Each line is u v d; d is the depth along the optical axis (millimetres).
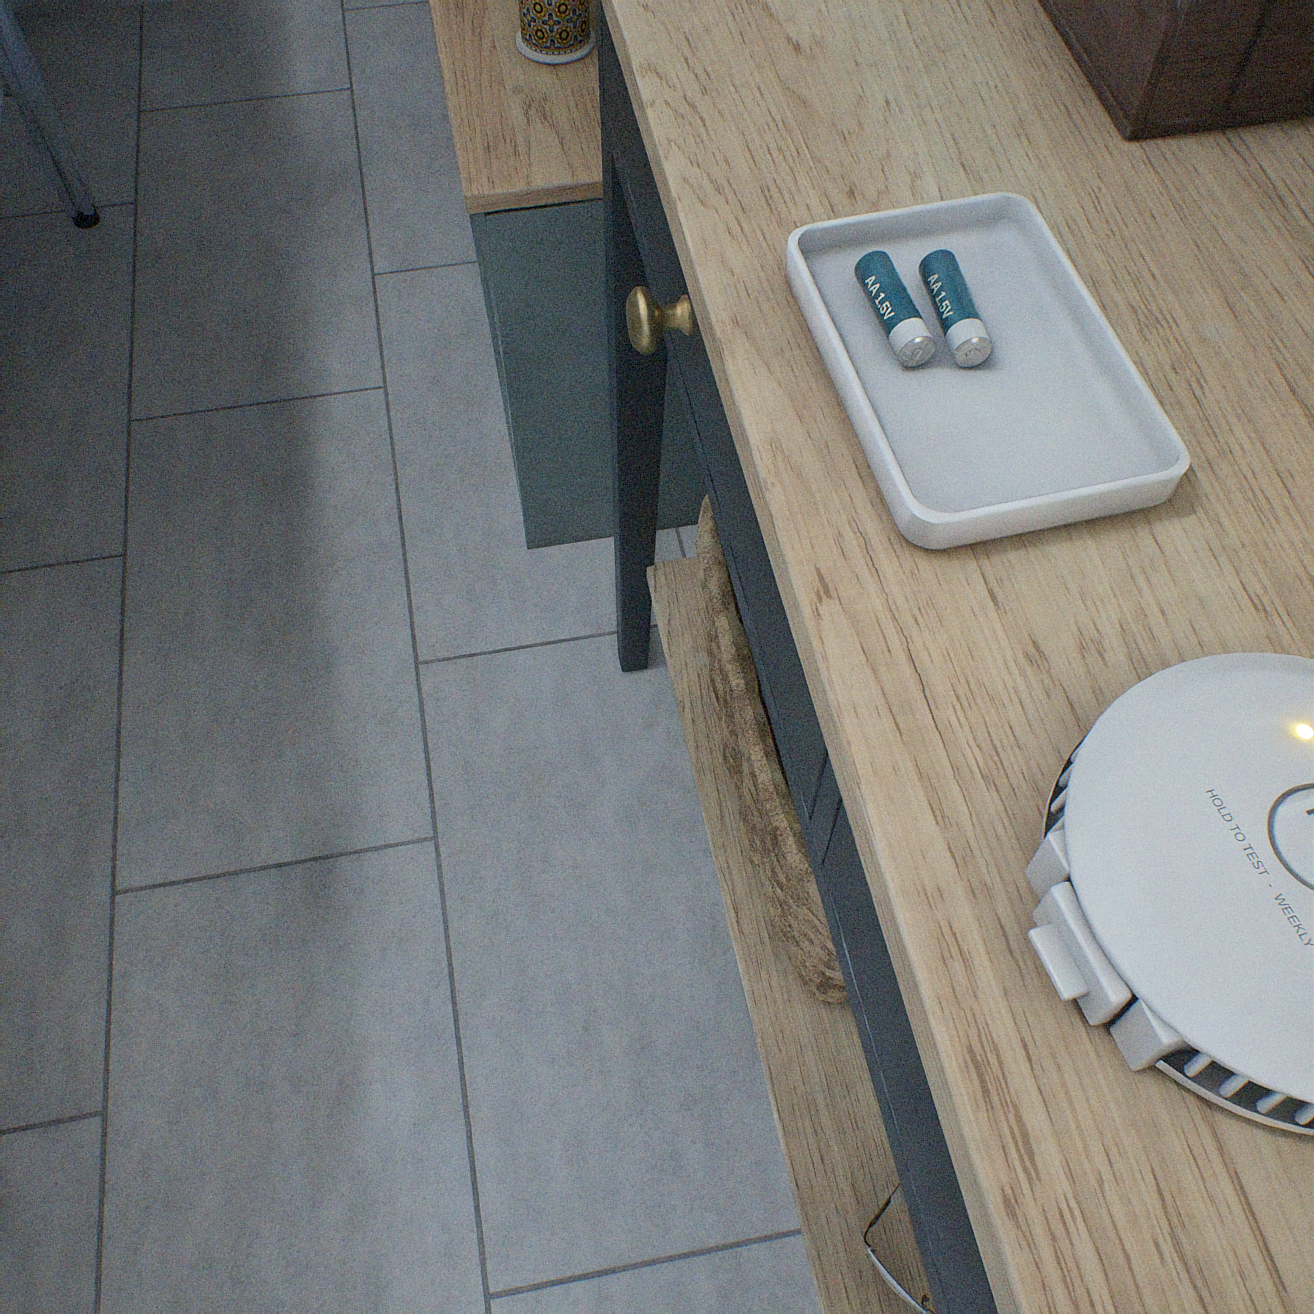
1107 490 421
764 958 987
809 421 463
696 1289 1034
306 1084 1120
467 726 1313
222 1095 1115
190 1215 1064
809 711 498
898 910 363
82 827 1252
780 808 832
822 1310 860
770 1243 1052
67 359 1594
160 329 1622
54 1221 1061
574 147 1070
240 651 1362
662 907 1208
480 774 1283
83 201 1691
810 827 532
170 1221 1061
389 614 1388
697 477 1385
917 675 405
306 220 1735
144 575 1416
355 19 1987
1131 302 496
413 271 1681
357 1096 1115
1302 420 463
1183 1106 334
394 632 1375
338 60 1930
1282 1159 327
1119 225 520
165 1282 1037
